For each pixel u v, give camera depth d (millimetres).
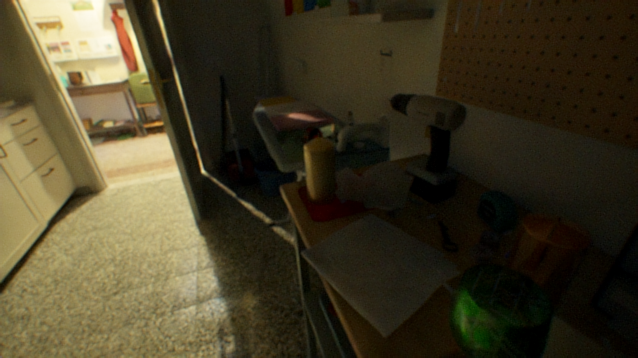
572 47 435
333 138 1117
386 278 440
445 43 667
